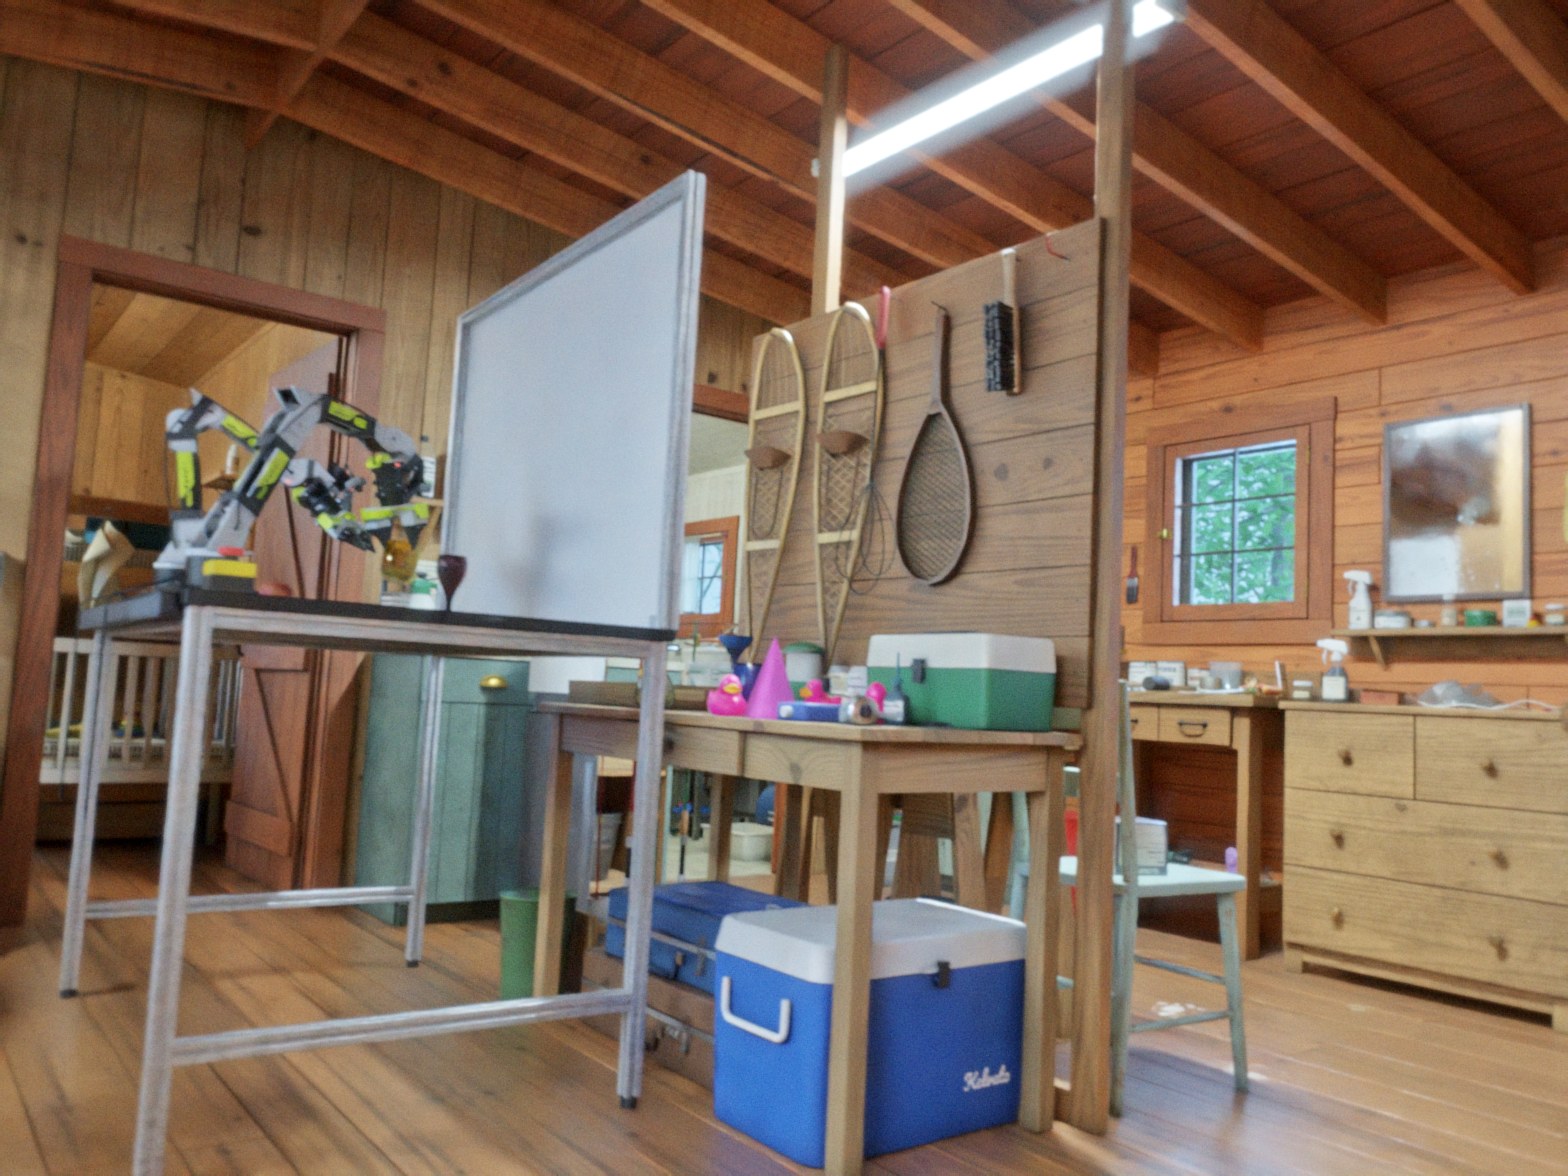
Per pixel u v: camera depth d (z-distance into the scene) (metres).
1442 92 3.173
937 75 3.407
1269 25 2.936
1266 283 4.392
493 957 3.486
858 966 2.011
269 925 3.765
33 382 3.665
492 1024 2.137
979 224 4.247
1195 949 4.144
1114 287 2.427
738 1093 2.200
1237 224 3.668
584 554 2.746
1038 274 2.566
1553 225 3.737
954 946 2.234
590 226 4.425
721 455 7.128
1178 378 4.874
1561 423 3.742
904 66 3.387
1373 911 3.635
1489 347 3.936
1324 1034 3.097
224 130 4.028
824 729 2.076
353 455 4.227
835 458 3.017
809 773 2.145
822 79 3.287
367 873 4.089
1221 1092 2.573
